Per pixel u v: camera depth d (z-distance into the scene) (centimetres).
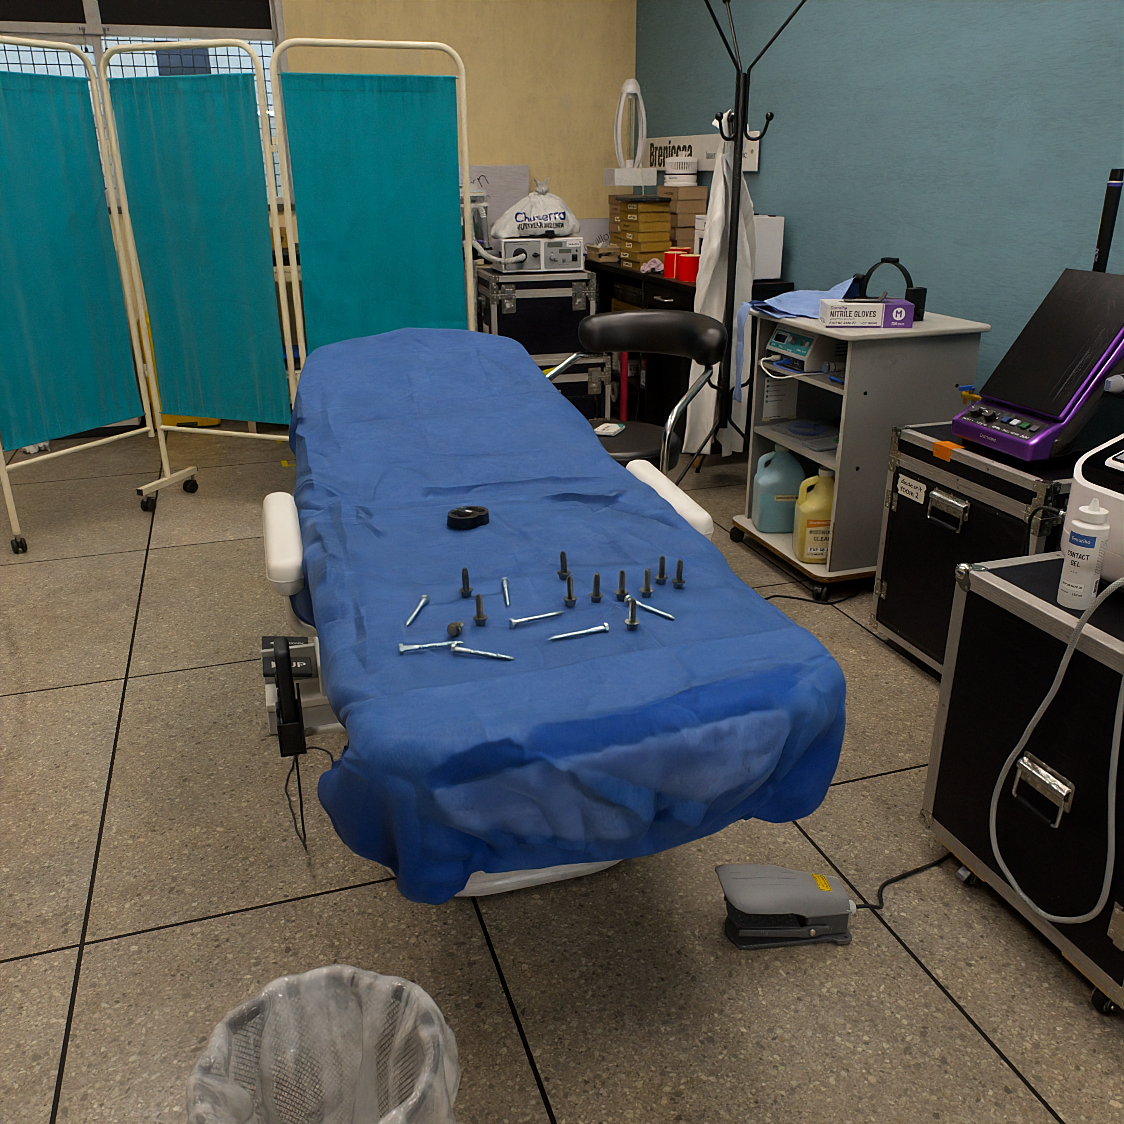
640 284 486.4
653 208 455.5
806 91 394.0
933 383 289.1
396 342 253.1
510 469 207.8
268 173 332.0
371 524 181.0
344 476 200.9
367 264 351.2
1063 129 278.1
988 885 183.3
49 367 342.7
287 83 324.0
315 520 184.1
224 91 328.0
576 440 219.4
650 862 189.9
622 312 308.8
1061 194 281.5
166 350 371.8
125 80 337.3
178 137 339.0
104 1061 148.4
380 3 496.5
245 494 404.6
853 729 234.0
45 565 333.7
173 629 286.9
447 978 163.1
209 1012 156.9
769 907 164.0
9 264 323.0
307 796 210.5
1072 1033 152.0
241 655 271.4
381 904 179.6
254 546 349.2
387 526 180.9
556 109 540.5
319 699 233.0
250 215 341.2
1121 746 143.9
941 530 242.9
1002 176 301.7
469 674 128.3
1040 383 224.1
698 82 478.6
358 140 336.0
